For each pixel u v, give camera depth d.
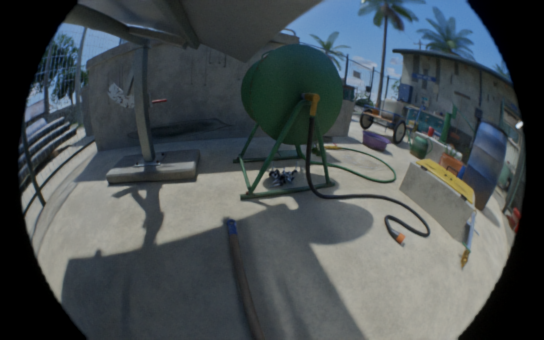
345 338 0.174
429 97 2.708
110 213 0.402
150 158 0.698
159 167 0.679
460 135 1.938
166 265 0.319
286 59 0.464
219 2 0.169
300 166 0.954
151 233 0.401
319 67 0.508
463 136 1.838
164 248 0.367
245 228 0.502
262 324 0.228
